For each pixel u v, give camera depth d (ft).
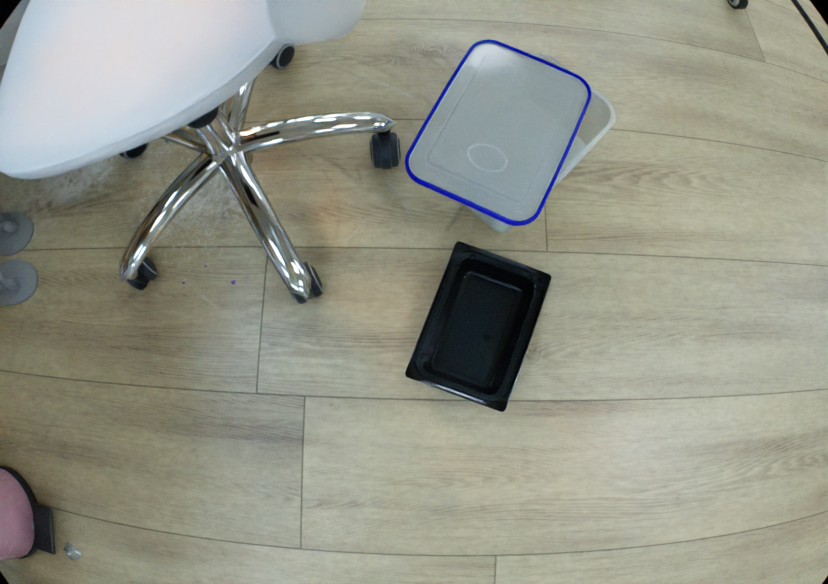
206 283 2.854
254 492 2.609
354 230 2.910
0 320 2.819
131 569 2.500
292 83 3.130
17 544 2.258
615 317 2.791
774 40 3.255
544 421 2.677
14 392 2.718
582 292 2.823
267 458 2.648
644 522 2.548
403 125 3.051
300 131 2.555
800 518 2.503
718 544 2.501
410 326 2.792
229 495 2.604
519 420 2.681
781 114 3.093
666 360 2.736
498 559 2.525
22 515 2.366
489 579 2.502
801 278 2.830
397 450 2.654
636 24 3.236
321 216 2.930
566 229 2.902
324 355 2.763
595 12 3.254
